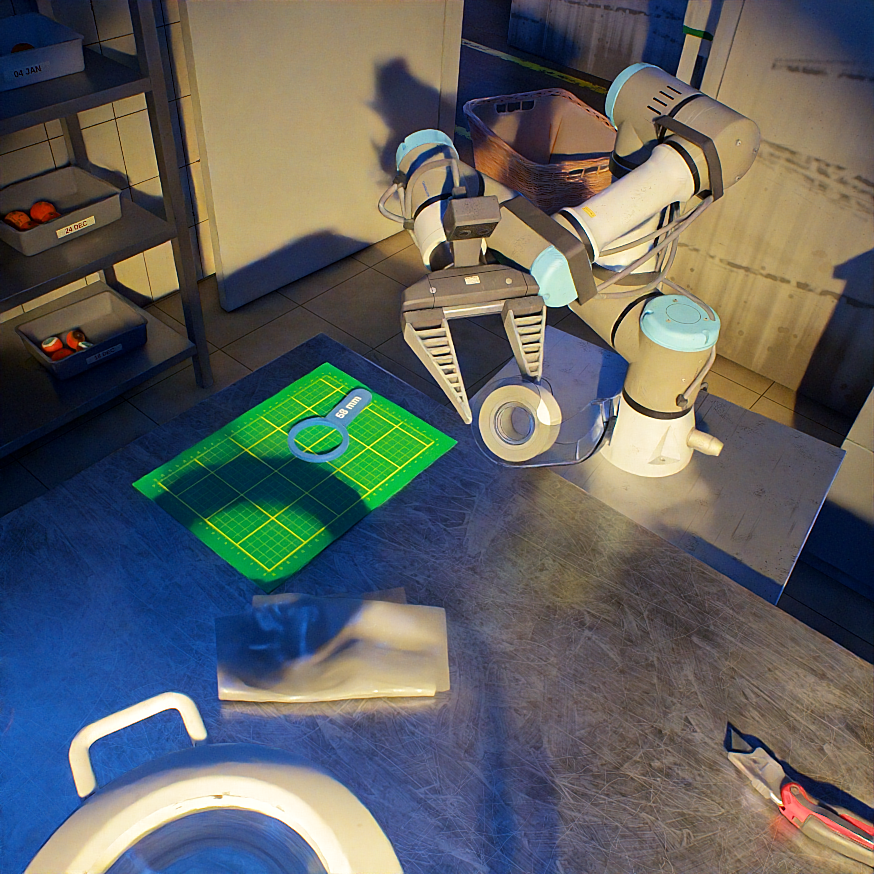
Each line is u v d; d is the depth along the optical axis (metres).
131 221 2.069
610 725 0.756
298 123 2.503
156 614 0.813
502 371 1.206
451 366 0.742
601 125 3.092
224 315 2.682
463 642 0.810
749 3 2.110
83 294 2.449
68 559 0.854
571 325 2.754
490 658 0.799
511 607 0.843
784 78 2.145
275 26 2.275
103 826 0.408
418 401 1.063
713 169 0.826
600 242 0.832
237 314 2.690
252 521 0.900
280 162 2.529
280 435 0.999
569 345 1.261
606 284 0.842
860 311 2.317
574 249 0.796
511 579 0.868
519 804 0.700
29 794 0.682
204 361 2.366
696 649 0.820
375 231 3.010
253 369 2.496
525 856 0.670
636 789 0.715
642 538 0.919
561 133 3.292
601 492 1.043
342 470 0.963
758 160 2.293
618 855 0.675
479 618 0.831
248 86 2.310
